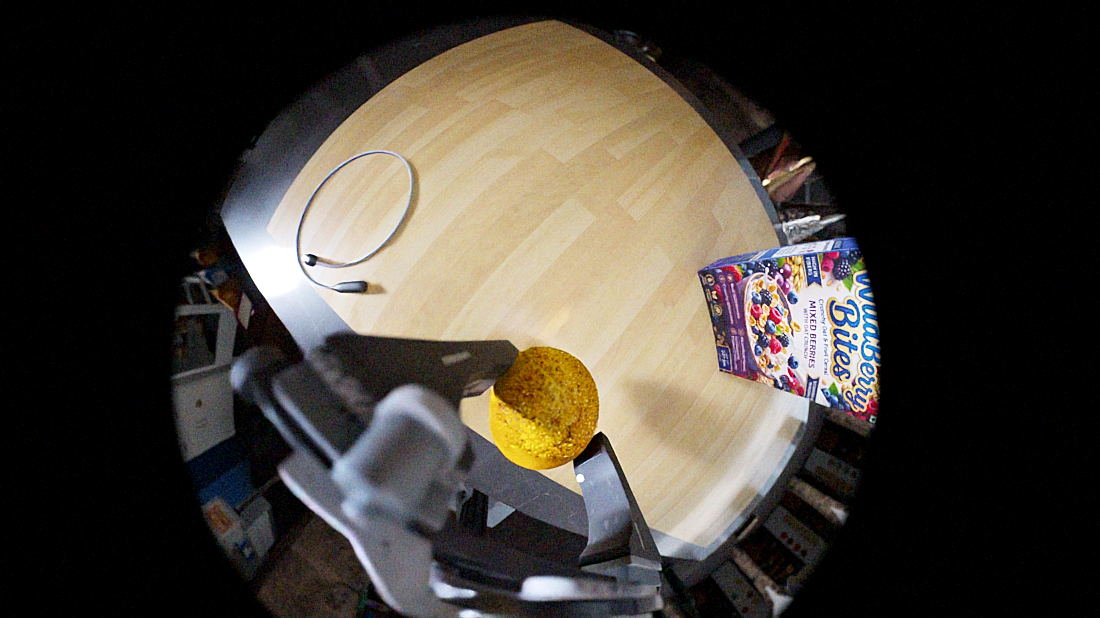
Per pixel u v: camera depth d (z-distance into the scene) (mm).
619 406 197
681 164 139
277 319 612
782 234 171
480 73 91
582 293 168
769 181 382
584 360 182
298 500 1093
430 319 160
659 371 193
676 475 240
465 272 154
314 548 428
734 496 314
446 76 87
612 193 147
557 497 220
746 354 152
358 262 137
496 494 210
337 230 127
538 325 170
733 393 220
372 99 81
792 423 305
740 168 137
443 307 159
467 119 113
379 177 120
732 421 234
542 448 95
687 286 175
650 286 172
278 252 117
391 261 144
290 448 973
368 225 132
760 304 113
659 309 178
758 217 159
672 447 223
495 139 124
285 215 106
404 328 159
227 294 369
